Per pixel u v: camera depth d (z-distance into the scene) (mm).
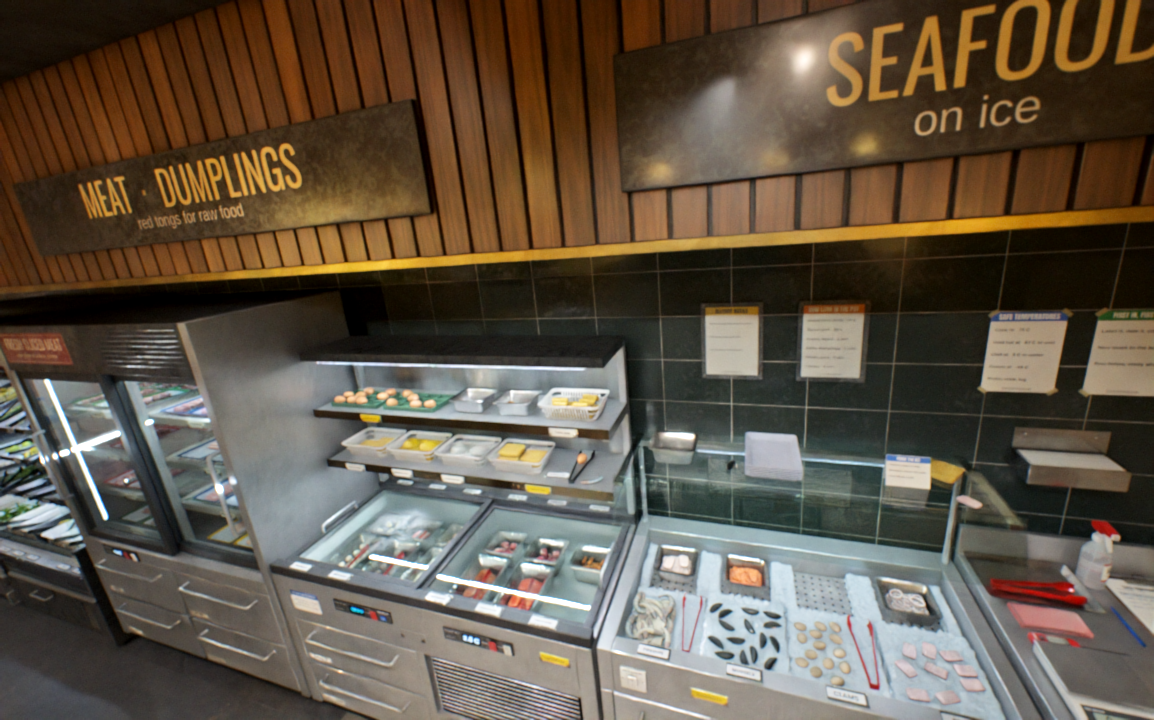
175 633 2502
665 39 1096
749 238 1135
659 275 1962
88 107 1781
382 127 1362
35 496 2920
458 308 2342
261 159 1544
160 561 2321
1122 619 1408
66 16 1436
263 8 1410
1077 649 1285
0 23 1441
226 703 2359
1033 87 884
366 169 1422
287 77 1441
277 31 1406
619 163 1175
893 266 1676
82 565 2593
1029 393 1651
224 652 2378
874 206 1038
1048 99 882
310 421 2217
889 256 1671
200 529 2492
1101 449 1627
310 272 1633
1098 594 1508
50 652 2772
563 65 1168
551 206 1283
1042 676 1276
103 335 1914
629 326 2071
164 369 1843
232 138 1559
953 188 996
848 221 1064
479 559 2118
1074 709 1166
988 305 1617
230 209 1654
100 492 2569
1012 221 962
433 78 1290
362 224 1522
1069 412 1629
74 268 2097
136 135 1729
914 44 923
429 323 2429
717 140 1086
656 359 2075
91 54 1689
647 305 2017
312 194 1516
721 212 1146
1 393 3290
